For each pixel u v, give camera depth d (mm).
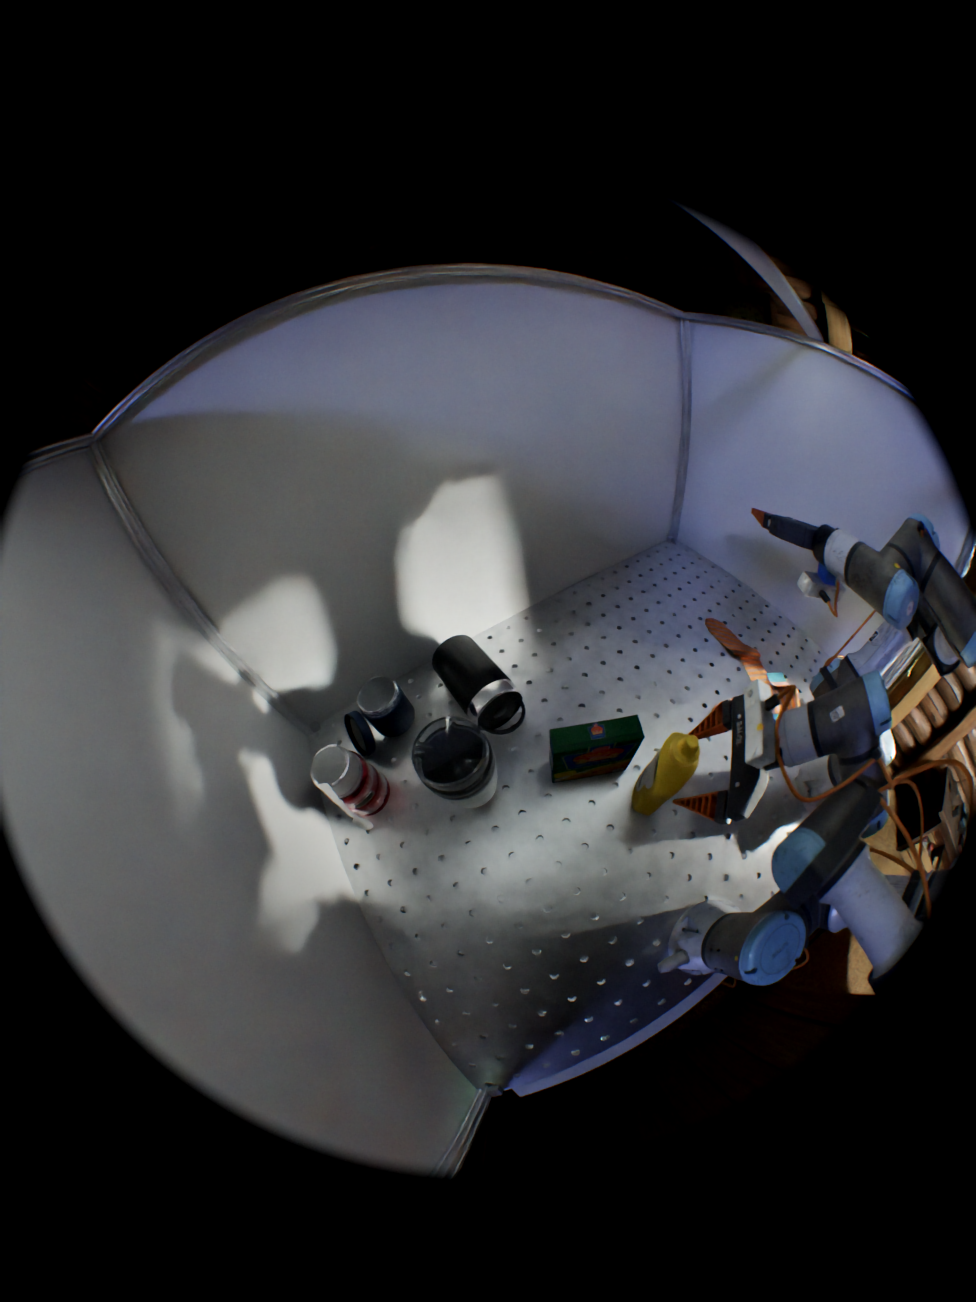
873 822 105
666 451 620
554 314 288
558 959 327
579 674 631
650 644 643
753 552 626
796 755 207
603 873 409
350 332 220
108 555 166
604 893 380
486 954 349
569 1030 240
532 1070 193
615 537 756
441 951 359
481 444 445
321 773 434
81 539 111
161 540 263
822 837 120
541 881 412
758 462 456
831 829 119
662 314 301
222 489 285
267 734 476
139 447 152
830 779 294
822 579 232
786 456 372
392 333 247
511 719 598
